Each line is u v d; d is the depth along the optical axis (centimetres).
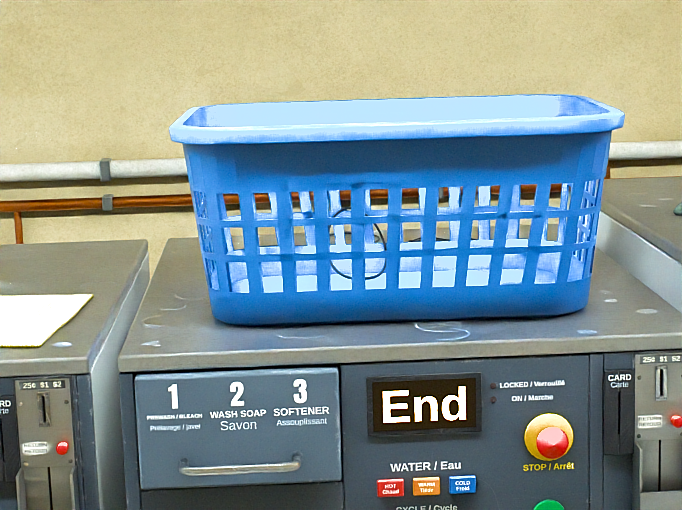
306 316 186.5
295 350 176.2
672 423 179.3
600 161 183.7
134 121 342.1
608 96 346.5
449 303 186.3
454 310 186.6
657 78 346.2
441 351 177.0
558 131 178.4
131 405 176.6
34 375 175.3
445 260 218.8
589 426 180.1
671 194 253.3
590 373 178.7
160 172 339.7
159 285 217.1
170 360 175.6
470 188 181.8
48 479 178.1
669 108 347.7
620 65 345.2
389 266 184.7
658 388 179.1
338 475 178.3
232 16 338.6
